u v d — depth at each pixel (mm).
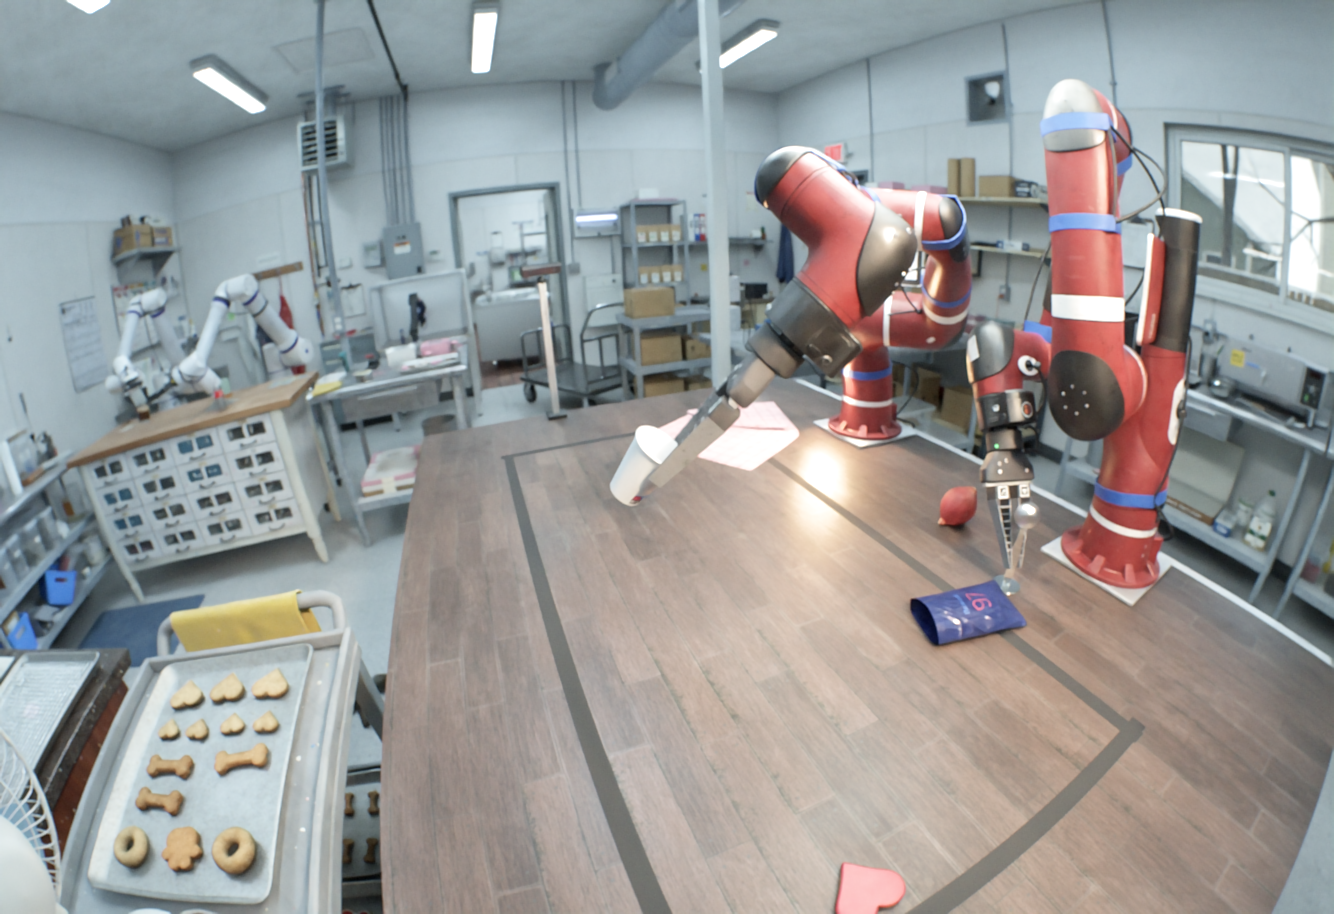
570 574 858
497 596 804
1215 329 1895
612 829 444
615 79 3666
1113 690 513
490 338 6128
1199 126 1614
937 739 511
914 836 406
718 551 907
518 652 686
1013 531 742
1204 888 232
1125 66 1845
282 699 603
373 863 658
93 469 1640
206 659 621
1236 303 1724
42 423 1684
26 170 1172
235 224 3677
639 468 617
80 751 396
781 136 5371
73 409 2023
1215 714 417
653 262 5507
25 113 950
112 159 2140
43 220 1484
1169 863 280
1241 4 933
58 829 276
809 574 830
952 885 348
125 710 478
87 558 1758
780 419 1515
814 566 849
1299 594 1257
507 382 5736
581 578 847
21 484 1282
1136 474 660
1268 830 240
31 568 1233
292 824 424
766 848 417
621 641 707
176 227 3377
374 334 4001
